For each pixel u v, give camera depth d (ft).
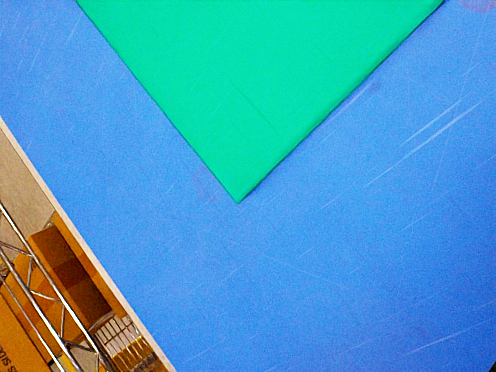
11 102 1.506
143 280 1.394
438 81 0.788
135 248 1.370
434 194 0.849
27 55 1.387
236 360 1.274
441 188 0.838
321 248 1.017
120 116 1.240
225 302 1.230
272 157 0.996
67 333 3.150
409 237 0.899
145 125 1.199
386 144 0.871
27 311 3.389
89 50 1.232
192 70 1.043
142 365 4.223
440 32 0.764
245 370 1.267
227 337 1.266
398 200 0.890
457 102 0.782
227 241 1.161
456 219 0.840
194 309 1.306
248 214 1.100
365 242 0.954
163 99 1.117
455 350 0.914
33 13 1.316
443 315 0.907
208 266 1.224
